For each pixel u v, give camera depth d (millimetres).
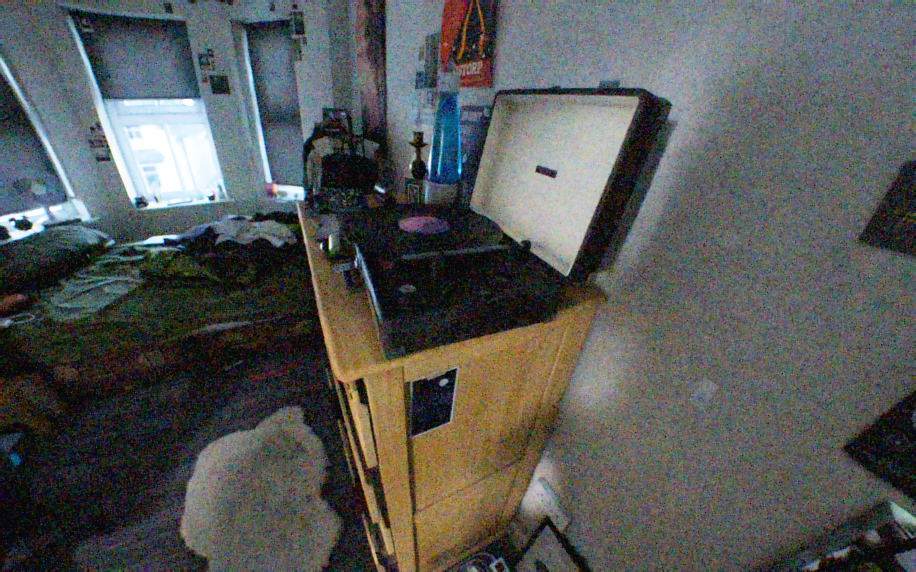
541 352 596
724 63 359
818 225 315
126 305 1442
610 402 646
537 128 574
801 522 364
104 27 1813
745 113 353
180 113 2332
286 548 1058
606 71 506
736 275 402
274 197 2745
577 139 487
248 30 2167
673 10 392
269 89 2370
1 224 1721
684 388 496
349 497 1289
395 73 1367
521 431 743
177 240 1899
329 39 1981
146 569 942
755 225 371
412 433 517
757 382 398
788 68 305
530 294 426
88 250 1709
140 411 1489
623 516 663
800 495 363
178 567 968
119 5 1740
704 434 476
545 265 492
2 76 1583
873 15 242
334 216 804
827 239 310
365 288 455
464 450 645
